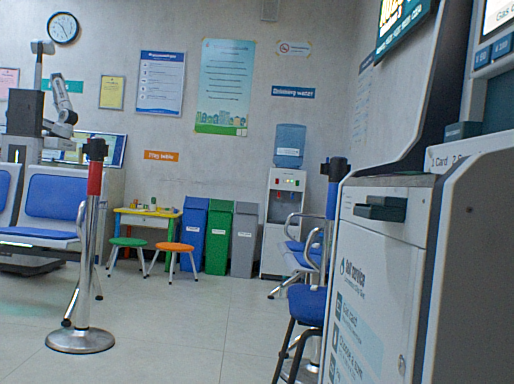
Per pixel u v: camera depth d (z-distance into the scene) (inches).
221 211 168.41
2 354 77.09
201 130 173.02
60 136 137.40
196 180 173.76
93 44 176.72
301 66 168.46
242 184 171.91
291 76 168.94
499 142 28.35
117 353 81.90
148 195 175.92
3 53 180.74
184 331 97.00
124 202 177.02
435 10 89.77
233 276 157.60
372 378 28.12
